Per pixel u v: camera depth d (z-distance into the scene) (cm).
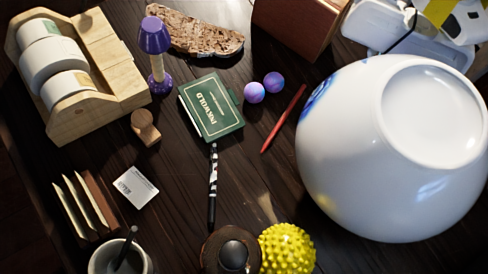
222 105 69.5
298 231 58.9
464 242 68.2
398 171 46.4
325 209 55.1
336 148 50.1
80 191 61.8
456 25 54.3
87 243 59.5
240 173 67.8
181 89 69.6
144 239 62.7
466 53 61.2
